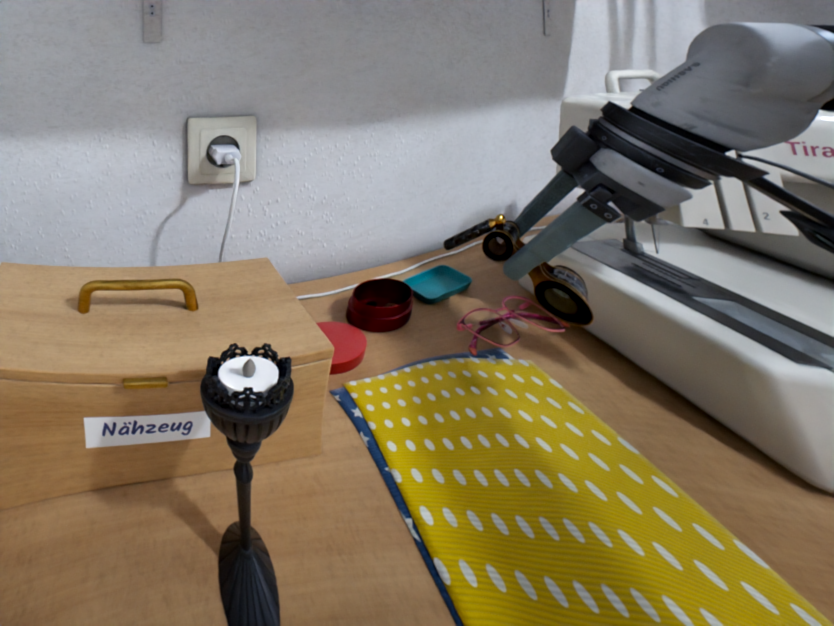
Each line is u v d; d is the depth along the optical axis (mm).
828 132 323
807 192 367
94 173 520
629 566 224
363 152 553
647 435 281
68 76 522
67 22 524
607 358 329
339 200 548
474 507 228
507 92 582
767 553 245
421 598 200
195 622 189
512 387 295
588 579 216
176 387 238
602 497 244
